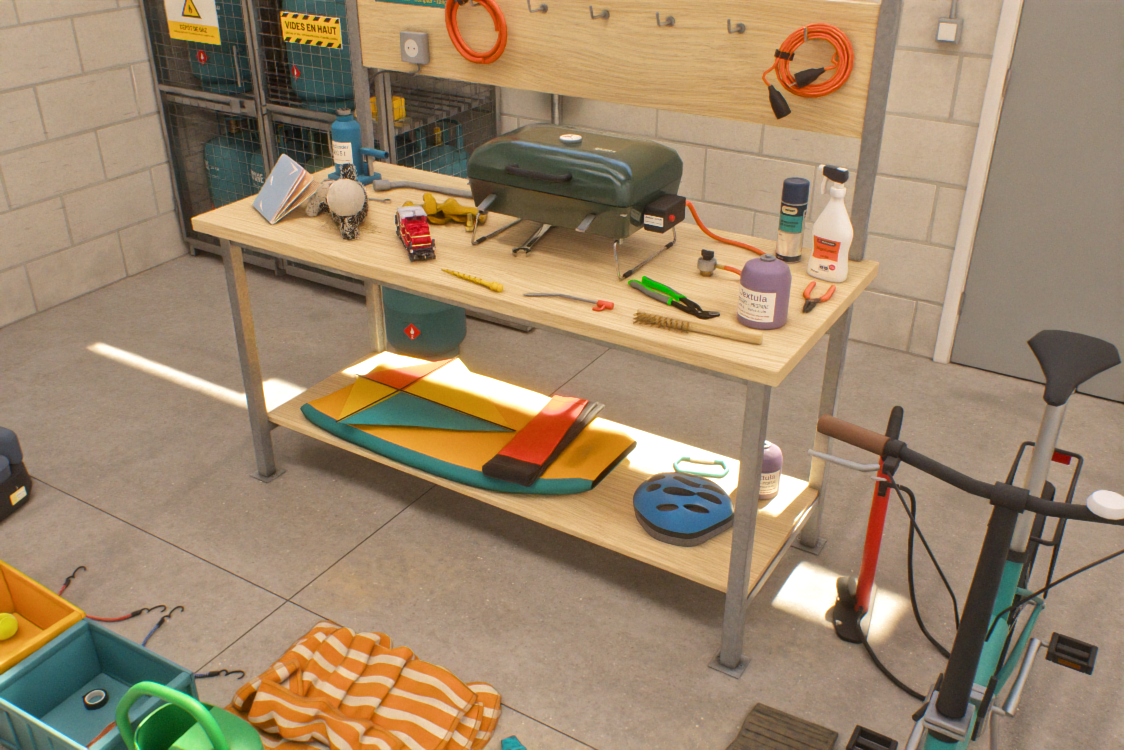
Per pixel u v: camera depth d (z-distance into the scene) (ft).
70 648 7.843
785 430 11.462
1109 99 10.764
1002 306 12.233
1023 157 11.437
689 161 13.635
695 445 11.191
